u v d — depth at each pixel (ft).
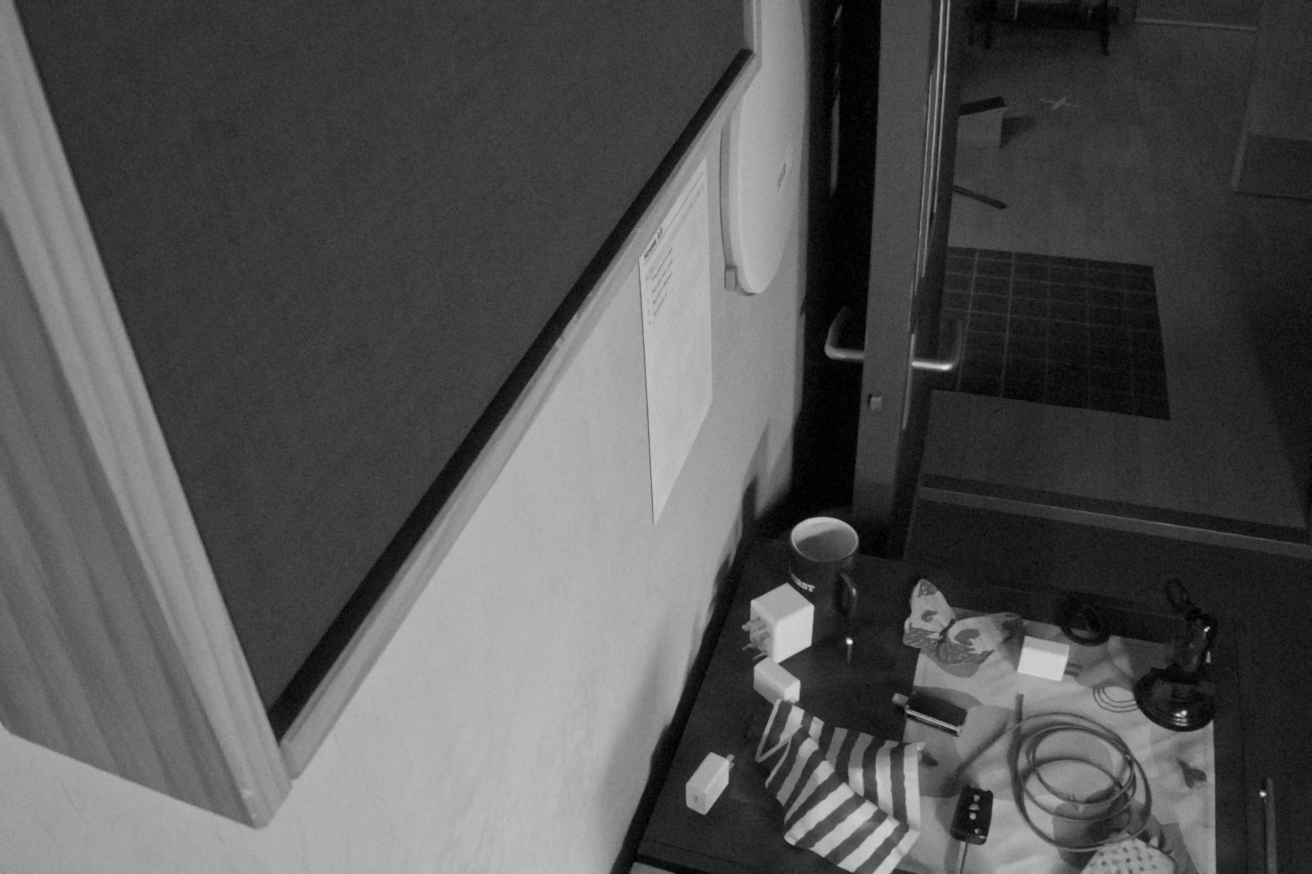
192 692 0.879
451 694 2.161
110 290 0.725
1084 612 4.014
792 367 5.400
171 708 0.913
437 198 1.156
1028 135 14.310
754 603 4.103
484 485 1.313
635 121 1.707
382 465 1.131
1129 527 8.232
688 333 3.406
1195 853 3.137
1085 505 8.510
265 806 0.976
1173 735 3.506
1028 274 11.434
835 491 8.108
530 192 1.374
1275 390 9.208
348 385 1.049
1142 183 12.755
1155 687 3.552
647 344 3.015
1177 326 10.260
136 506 0.771
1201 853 3.131
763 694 3.991
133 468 0.763
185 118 0.792
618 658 3.233
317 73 0.931
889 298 4.507
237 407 0.899
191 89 0.793
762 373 4.674
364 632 1.101
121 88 0.730
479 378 1.314
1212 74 15.260
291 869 1.697
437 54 1.112
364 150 1.015
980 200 12.991
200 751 0.937
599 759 3.219
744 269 3.779
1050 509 8.564
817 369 6.251
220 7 0.807
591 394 2.661
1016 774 3.508
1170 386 9.534
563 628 2.726
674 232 3.111
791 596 4.092
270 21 0.863
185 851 1.440
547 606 2.594
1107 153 13.549
